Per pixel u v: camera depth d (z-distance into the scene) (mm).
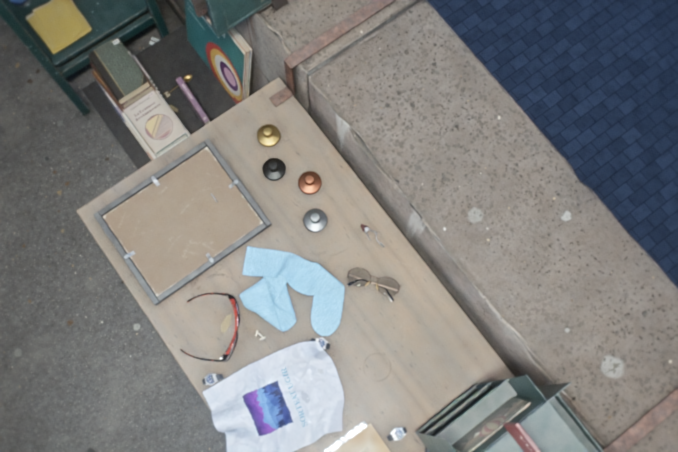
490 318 1569
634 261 1541
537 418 1113
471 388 1520
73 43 2302
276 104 1774
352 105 1632
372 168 1646
